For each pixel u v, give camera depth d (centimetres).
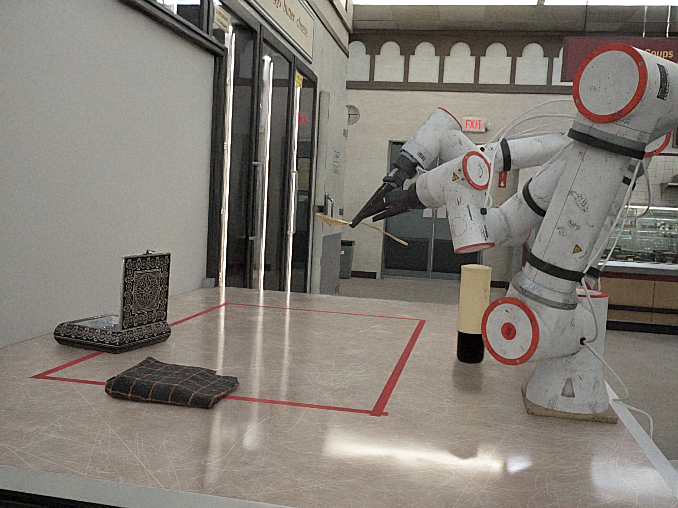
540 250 110.3
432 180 134.6
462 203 129.0
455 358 163.0
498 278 984.4
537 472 94.7
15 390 119.3
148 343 158.1
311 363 150.4
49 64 159.2
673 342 627.6
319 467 92.4
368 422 112.3
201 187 254.1
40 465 88.1
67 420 105.5
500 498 85.6
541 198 127.2
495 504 83.8
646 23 884.2
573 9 839.9
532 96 957.6
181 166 235.3
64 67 165.1
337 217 627.9
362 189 1010.0
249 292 255.1
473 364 157.8
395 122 994.2
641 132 100.2
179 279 240.2
